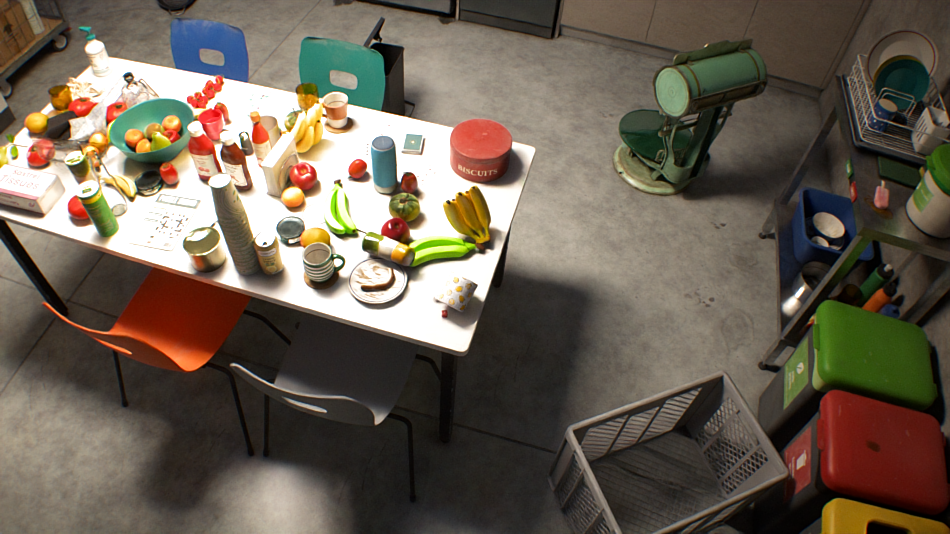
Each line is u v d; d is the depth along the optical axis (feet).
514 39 12.774
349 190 6.513
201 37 8.199
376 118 7.243
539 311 8.681
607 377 8.116
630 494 7.160
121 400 7.441
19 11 10.472
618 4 11.968
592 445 7.531
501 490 7.129
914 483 5.279
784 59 11.790
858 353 6.127
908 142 6.864
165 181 6.309
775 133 11.509
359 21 12.867
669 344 8.482
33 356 7.693
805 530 5.624
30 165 6.493
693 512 7.079
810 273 8.297
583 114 11.390
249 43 12.196
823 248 8.021
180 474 6.952
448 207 5.823
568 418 7.732
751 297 9.066
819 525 5.361
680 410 7.190
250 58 11.880
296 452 7.236
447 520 6.880
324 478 7.073
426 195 6.536
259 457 7.161
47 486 6.692
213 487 6.897
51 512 6.517
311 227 5.928
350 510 6.872
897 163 6.571
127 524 6.542
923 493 5.226
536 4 12.222
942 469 5.384
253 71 11.624
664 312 8.803
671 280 9.162
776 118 11.806
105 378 7.602
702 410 7.283
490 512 6.965
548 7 12.201
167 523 6.598
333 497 6.947
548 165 10.485
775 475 6.212
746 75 8.508
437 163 6.840
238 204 5.168
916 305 6.711
